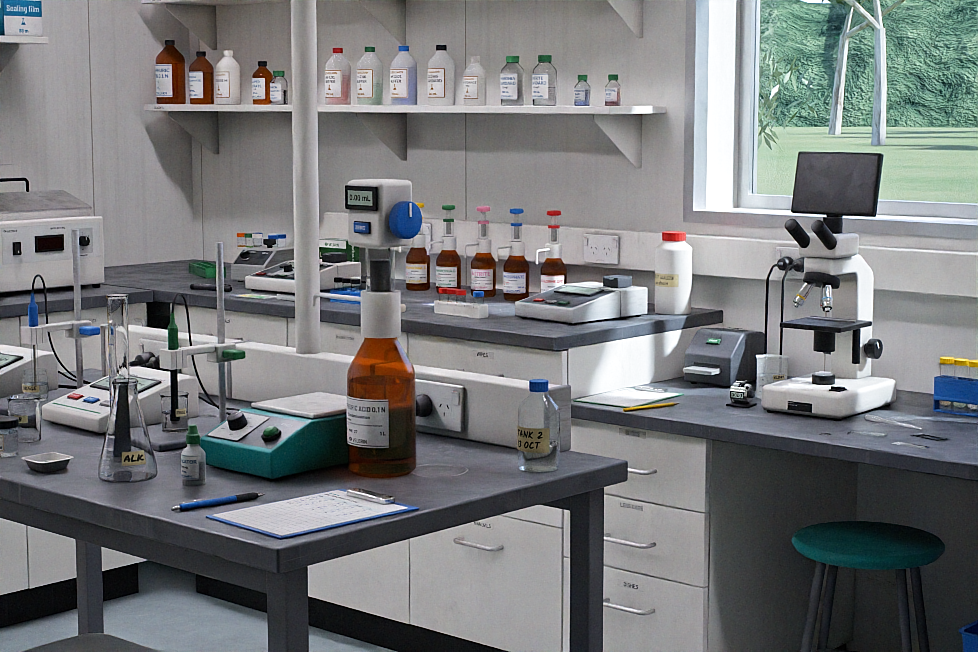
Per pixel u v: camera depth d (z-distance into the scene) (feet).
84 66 18.160
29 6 16.825
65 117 18.040
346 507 7.606
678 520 12.632
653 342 14.057
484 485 8.094
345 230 17.533
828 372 13.266
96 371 11.468
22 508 8.397
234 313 15.746
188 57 19.149
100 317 15.997
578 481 8.373
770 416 12.564
